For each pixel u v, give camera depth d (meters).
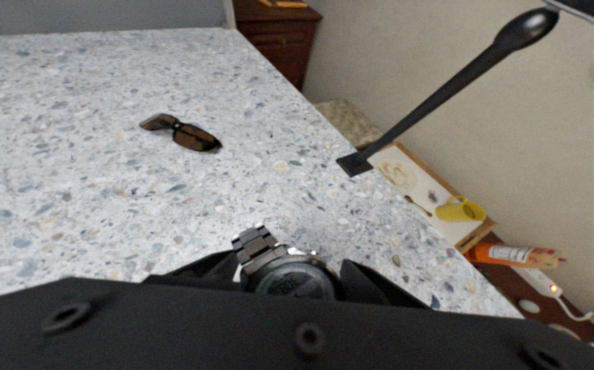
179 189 0.283
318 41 0.900
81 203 0.252
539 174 0.498
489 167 0.584
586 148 0.413
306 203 0.303
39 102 0.321
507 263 0.494
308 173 0.333
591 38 0.344
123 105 0.345
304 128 0.387
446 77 0.556
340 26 0.760
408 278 0.269
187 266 0.075
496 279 0.573
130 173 0.283
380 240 0.291
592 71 0.360
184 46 0.465
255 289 0.076
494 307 0.268
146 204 0.265
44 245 0.223
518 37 0.116
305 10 0.760
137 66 0.403
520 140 0.494
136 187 0.274
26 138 0.285
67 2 0.382
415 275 0.273
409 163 0.724
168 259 0.236
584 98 0.383
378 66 0.714
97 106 0.335
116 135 0.312
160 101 0.364
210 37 0.503
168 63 0.423
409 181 0.662
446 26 0.498
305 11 0.755
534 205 0.540
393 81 0.696
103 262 0.224
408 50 0.602
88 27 0.428
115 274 0.220
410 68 0.625
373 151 0.283
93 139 0.302
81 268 0.218
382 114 0.813
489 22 0.434
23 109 0.309
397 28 0.595
